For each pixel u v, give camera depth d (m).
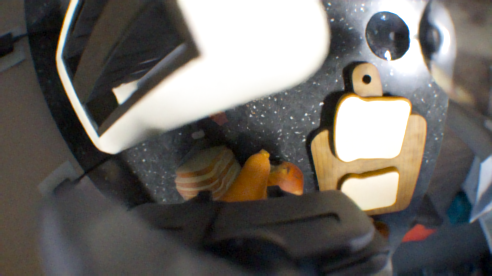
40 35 0.124
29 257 0.082
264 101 0.268
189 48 0.062
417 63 0.153
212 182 0.266
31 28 0.100
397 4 0.125
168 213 0.125
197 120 0.334
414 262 1.773
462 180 0.864
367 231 0.085
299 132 0.277
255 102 0.274
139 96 0.086
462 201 0.828
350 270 0.070
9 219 0.072
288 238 0.093
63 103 0.194
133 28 0.069
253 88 0.071
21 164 0.118
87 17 0.079
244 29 0.053
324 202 0.129
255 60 0.059
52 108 0.173
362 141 0.216
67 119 0.202
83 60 0.087
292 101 0.253
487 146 0.200
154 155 0.380
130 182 0.312
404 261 1.819
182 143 0.386
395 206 0.267
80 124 0.226
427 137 0.195
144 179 0.345
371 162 0.240
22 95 0.119
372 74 0.177
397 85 0.182
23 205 0.107
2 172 0.079
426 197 0.976
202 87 0.072
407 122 0.176
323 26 0.060
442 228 1.218
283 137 0.292
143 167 0.348
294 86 0.240
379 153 0.215
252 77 0.064
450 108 0.409
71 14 0.067
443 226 1.198
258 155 0.203
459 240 1.176
